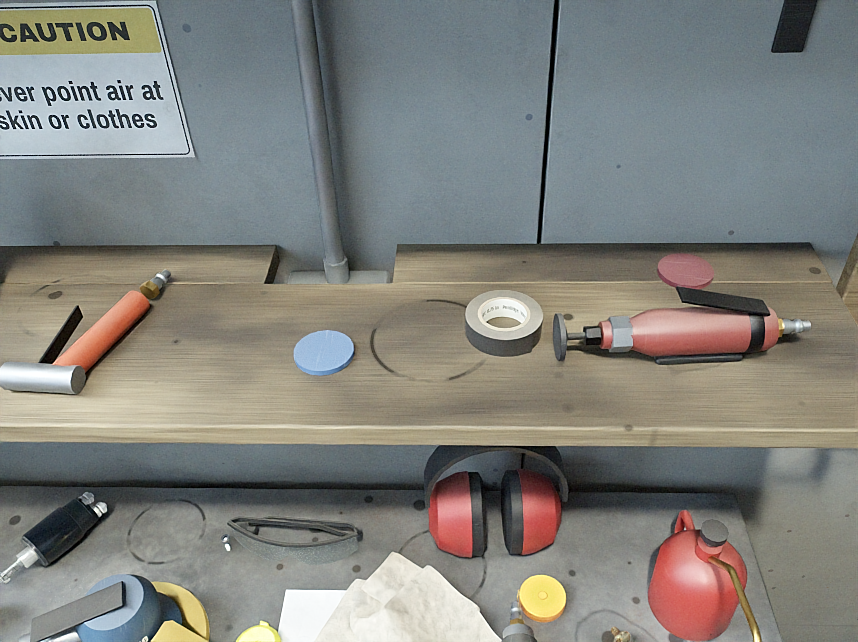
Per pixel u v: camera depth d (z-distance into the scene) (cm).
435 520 85.2
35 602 87.0
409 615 79.5
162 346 66.3
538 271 72.7
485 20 62.4
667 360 62.3
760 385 60.7
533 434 58.5
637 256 74.1
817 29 62.0
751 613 66.2
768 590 115.0
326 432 59.2
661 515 93.3
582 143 69.1
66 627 74.9
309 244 77.3
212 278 73.4
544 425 58.2
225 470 101.1
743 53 63.4
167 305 70.5
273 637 81.6
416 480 101.0
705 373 61.9
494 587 86.7
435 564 89.2
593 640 81.8
